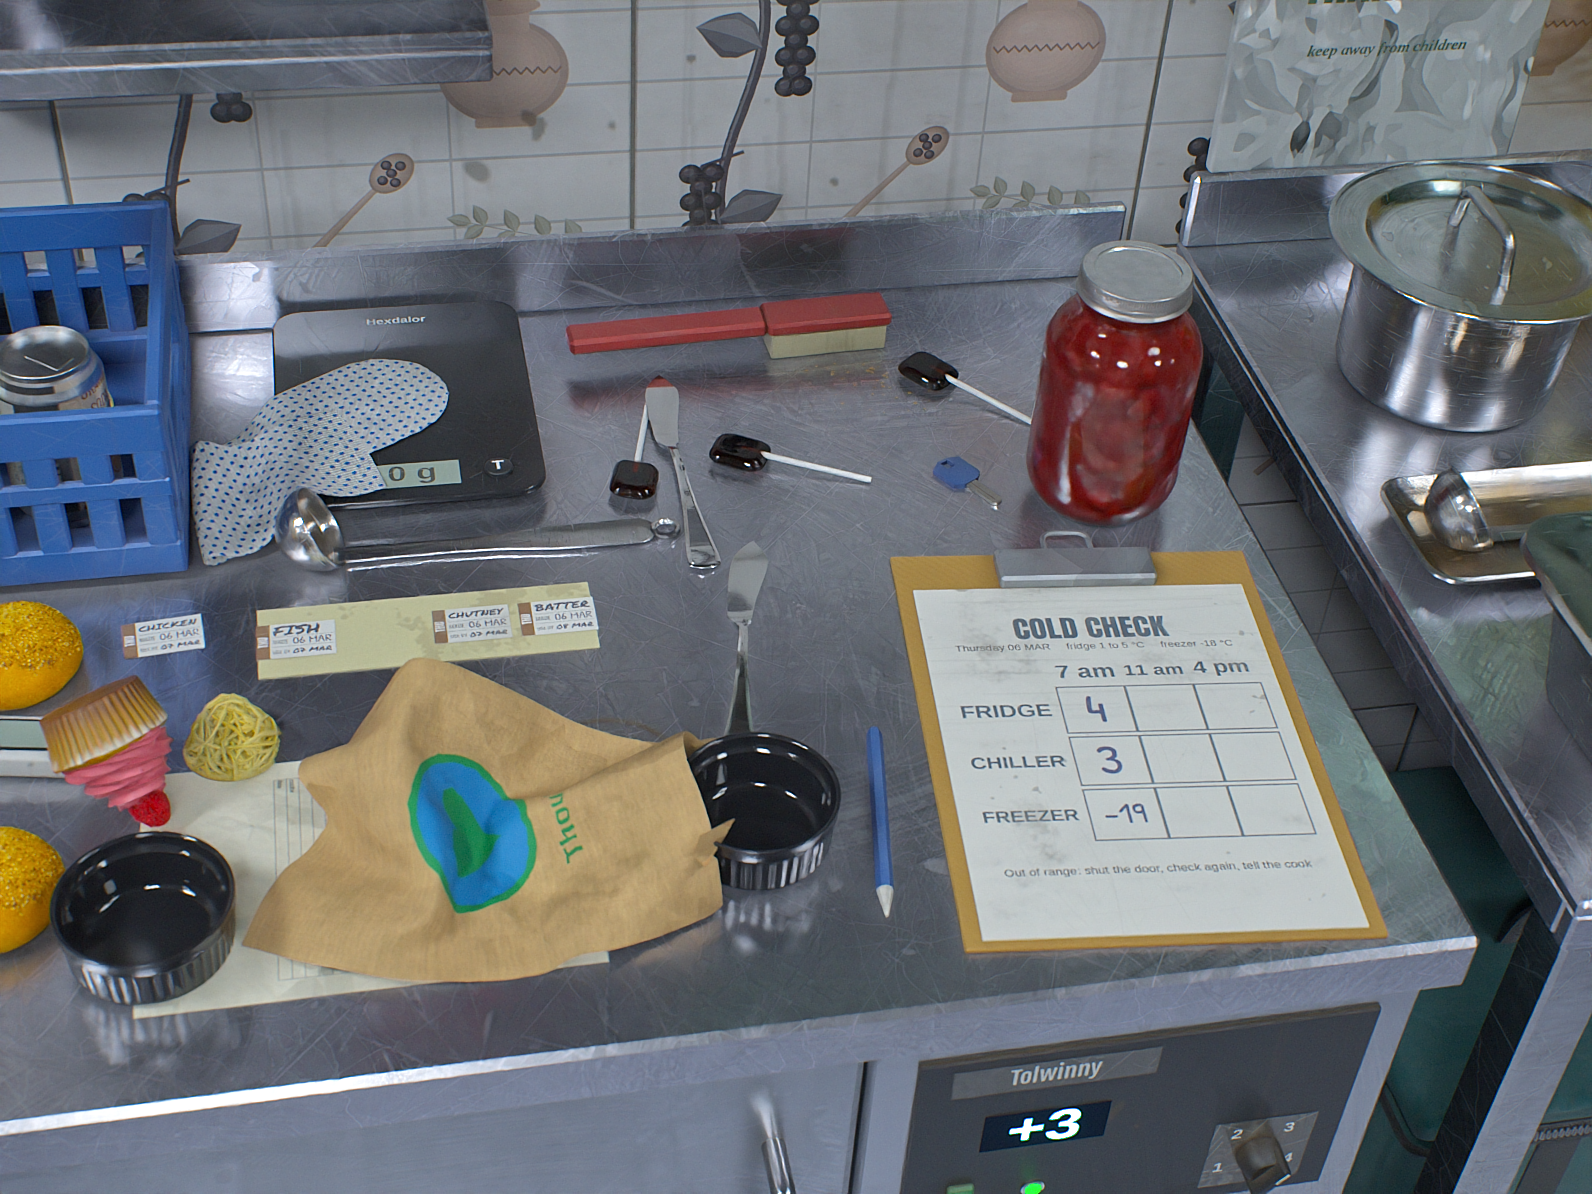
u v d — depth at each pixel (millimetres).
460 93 1484
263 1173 1128
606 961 1126
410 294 1540
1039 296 1623
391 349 1497
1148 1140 1277
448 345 1504
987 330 1586
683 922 1142
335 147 1493
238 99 1456
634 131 1531
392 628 1309
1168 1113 1262
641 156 1543
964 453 1472
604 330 1507
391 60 1168
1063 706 1283
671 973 1124
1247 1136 1294
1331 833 1217
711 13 1482
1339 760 1269
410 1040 1083
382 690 1270
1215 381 1679
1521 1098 1323
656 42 1488
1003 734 1262
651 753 1167
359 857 1159
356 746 1163
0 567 1296
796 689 1289
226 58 1149
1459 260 1463
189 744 1225
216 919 1126
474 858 1169
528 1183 1180
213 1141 1070
